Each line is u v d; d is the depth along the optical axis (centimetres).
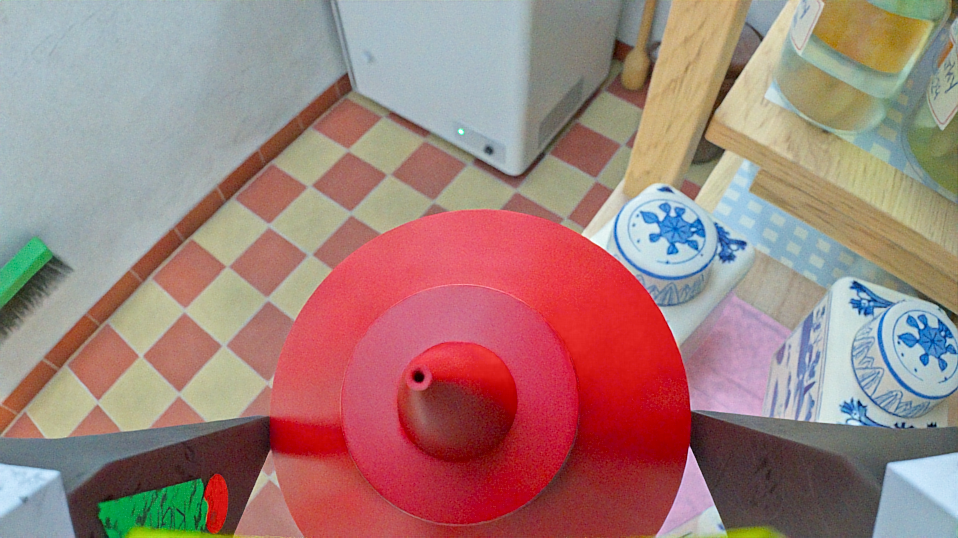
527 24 116.8
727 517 9.2
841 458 6.0
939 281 38.9
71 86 103.7
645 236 31.6
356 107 174.5
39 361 126.9
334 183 160.5
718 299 33.4
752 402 41.6
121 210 129.4
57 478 5.2
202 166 144.6
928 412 29.1
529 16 115.3
